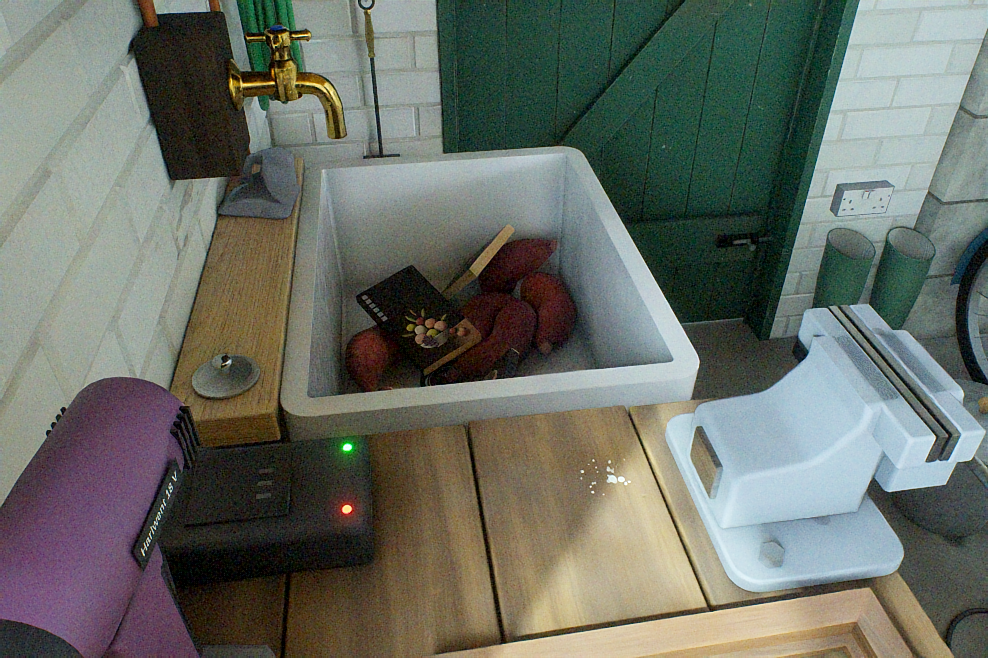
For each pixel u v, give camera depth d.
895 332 0.566
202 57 0.791
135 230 0.744
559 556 0.560
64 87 0.606
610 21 1.709
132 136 0.757
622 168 1.932
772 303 2.142
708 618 0.498
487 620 0.520
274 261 0.985
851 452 0.527
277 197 1.097
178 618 0.370
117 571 0.292
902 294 1.929
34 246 0.531
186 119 0.827
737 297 2.238
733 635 0.489
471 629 0.514
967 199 1.943
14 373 0.499
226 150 0.853
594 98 1.811
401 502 0.601
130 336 0.701
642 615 0.522
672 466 0.630
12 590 0.263
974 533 1.677
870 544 0.550
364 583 0.543
